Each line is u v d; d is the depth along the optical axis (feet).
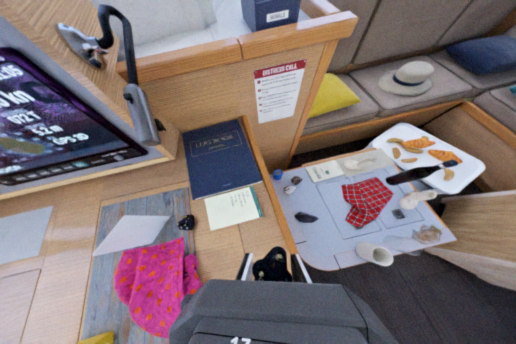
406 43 3.122
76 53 0.688
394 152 2.987
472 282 2.792
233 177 1.309
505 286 2.544
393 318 2.680
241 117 1.637
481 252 2.297
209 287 0.283
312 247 2.169
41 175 1.130
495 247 2.202
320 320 0.215
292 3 0.944
